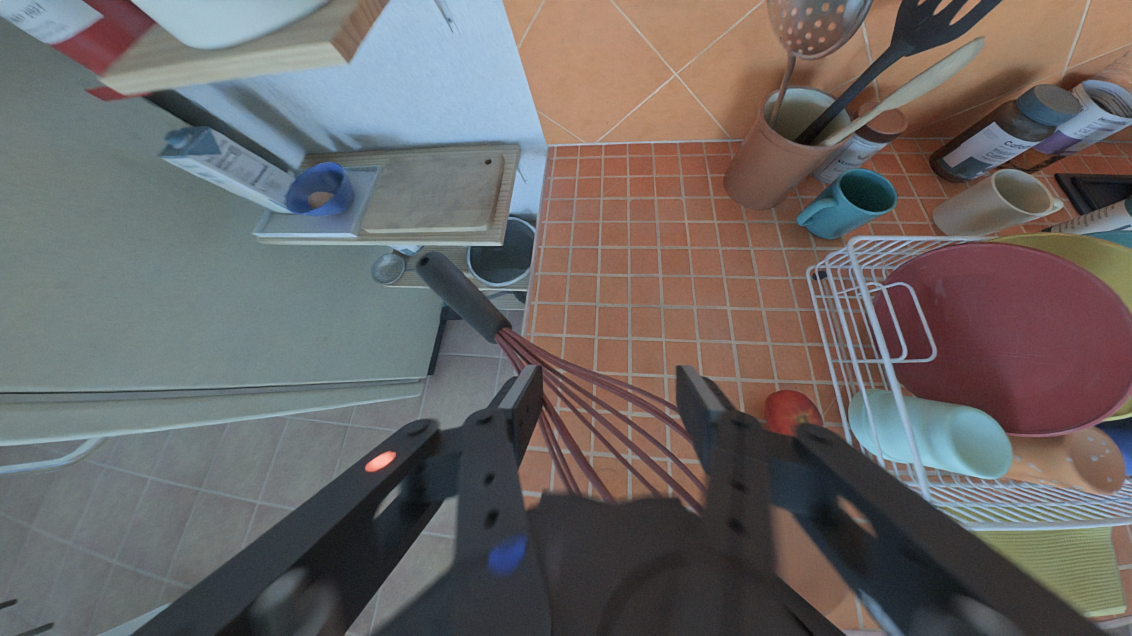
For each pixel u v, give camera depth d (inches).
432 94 19.52
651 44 15.40
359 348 35.30
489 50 16.50
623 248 18.81
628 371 15.74
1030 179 14.14
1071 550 10.52
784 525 12.10
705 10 13.69
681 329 16.34
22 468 13.84
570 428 14.87
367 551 2.19
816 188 19.14
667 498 2.22
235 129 23.29
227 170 18.07
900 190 18.44
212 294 21.68
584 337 16.74
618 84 17.78
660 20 14.25
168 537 44.78
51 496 48.93
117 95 13.71
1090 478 8.19
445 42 16.15
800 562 11.53
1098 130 13.80
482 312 6.89
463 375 51.46
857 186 16.25
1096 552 10.30
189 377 20.29
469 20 15.01
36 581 42.88
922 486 9.14
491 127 22.15
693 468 13.62
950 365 11.42
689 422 4.03
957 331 11.32
